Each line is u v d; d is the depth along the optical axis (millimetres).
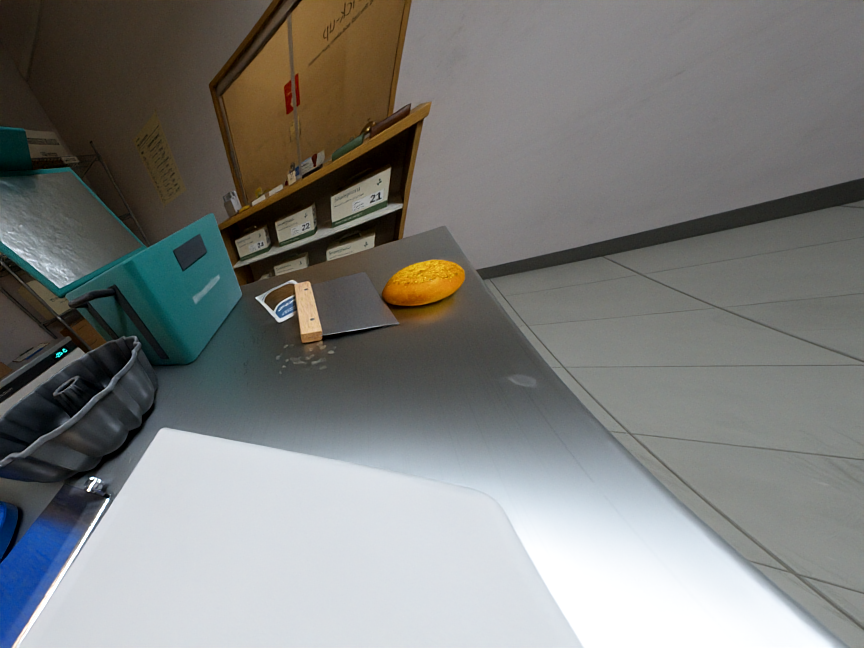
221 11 1141
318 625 98
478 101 1028
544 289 1172
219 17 1153
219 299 468
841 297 825
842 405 677
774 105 933
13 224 414
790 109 934
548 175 1089
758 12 865
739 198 1040
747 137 968
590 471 126
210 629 111
